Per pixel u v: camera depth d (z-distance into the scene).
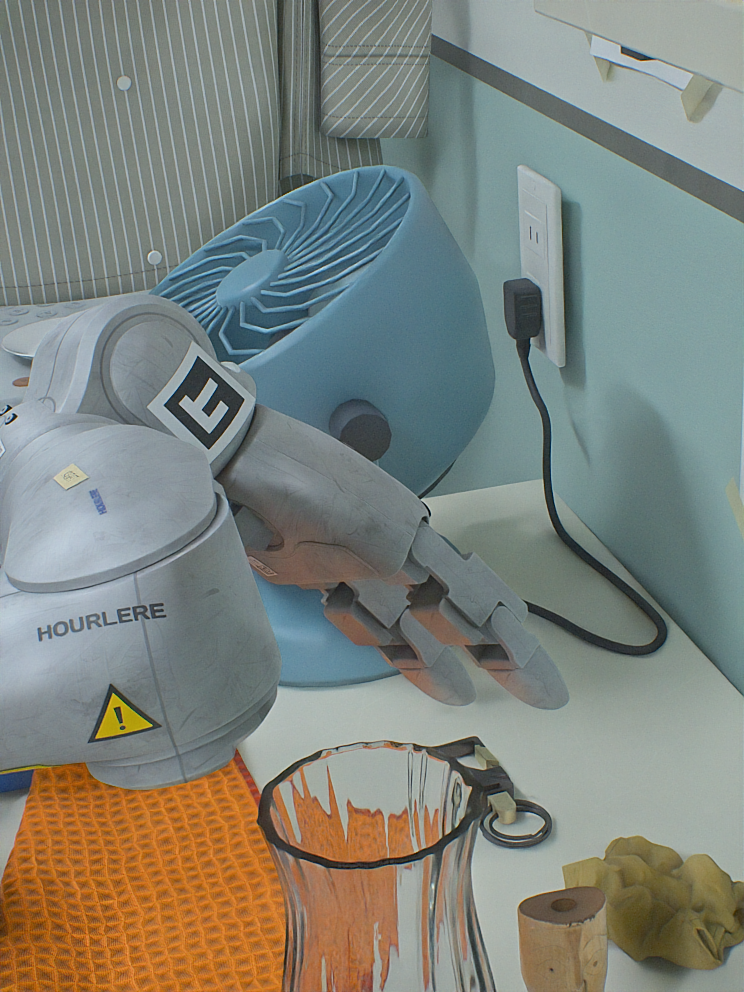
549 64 1.125
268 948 0.780
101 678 0.449
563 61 1.099
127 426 0.546
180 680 0.456
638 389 1.068
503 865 0.832
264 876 0.829
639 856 0.799
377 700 0.979
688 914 0.742
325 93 1.270
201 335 0.629
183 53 1.232
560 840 0.847
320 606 1.009
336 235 1.065
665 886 0.777
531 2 1.138
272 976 0.762
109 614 0.449
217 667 0.464
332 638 0.988
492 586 0.676
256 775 0.918
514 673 0.686
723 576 0.989
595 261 1.104
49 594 0.459
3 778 0.916
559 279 1.129
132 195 1.250
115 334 0.608
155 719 0.458
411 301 0.914
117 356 0.605
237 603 0.472
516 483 1.237
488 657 0.696
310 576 0.681
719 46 0.369
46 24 1.197
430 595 0.673
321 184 1.041
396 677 1.001
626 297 1.062
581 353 1.158
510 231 1.263
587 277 1.123
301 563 0.672
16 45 1.192
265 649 0.484
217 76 1.238
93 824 0.874
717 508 0.981
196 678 0.459
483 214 1.320
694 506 1.013
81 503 0.481
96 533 0.463
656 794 0.876
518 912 0.641
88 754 0.463
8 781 0.918
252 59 1.234
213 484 0.499
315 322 0.887
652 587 1.102
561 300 1.135
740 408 0.929
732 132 0.882
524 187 1.157
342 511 0.638
